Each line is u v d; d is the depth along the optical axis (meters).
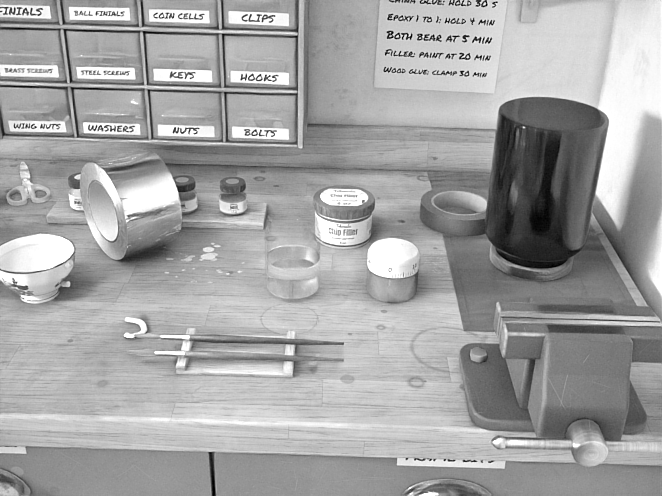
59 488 0.872
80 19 1.110
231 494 0.872
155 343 0.904
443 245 1.123
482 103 1.316
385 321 0.954
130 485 0.868
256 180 1.299
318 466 0.852
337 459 0.847
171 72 1.142
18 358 0.873
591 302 0.763
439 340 0.923
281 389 0.839
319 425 0.794
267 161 1.344
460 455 0.807
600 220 1.288
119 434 0.801
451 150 1.331
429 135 1.319
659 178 1.057
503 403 0.805
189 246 1.102
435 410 0.816
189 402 0.817
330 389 0.841
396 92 1.310
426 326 0.947
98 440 0.805
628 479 0.854
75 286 1.004
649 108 1.098
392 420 0.801
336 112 1.327
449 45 1.271
